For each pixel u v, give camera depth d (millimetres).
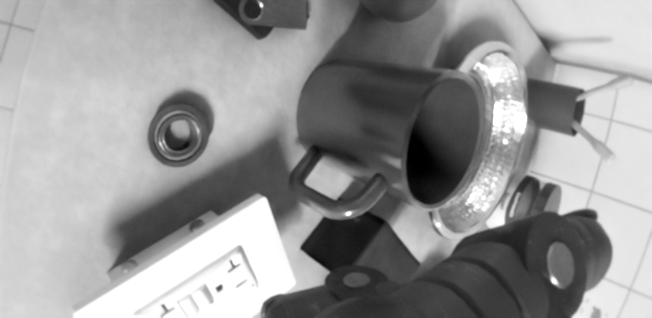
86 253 185
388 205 346
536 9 439
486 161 441
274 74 234
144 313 175
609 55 463
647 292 397
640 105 447
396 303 57
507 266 65
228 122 223
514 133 425
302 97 246
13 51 750
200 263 191
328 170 286
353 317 54
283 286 234
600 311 441
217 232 193
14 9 720
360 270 120
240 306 216
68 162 169
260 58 225
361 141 206
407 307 56
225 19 204
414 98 185
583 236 80
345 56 267
